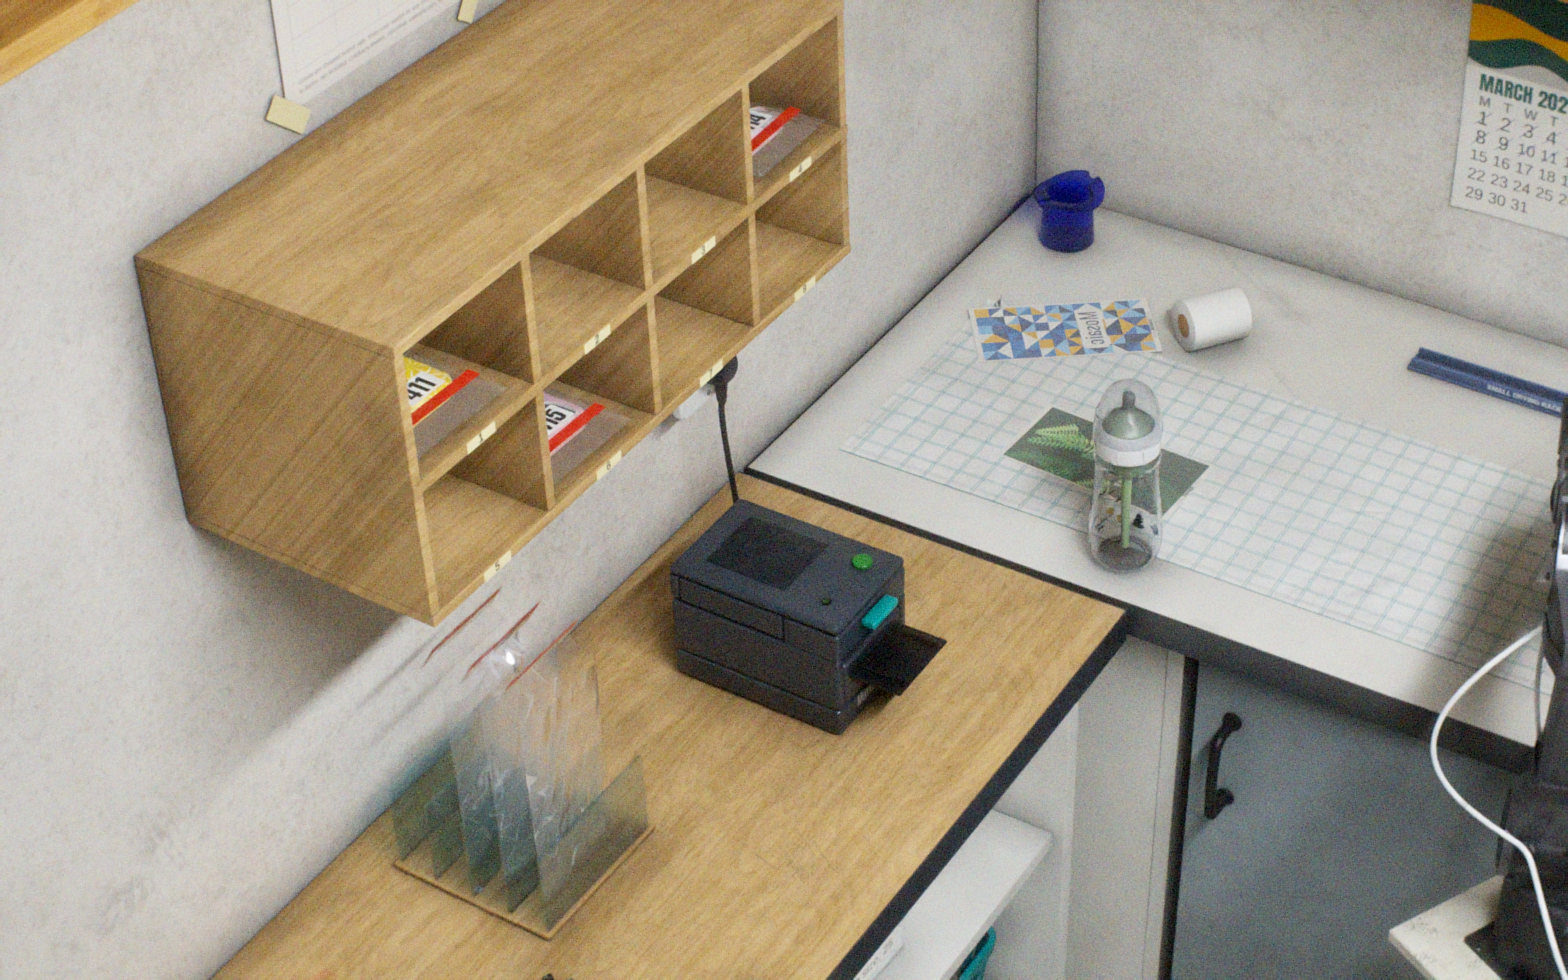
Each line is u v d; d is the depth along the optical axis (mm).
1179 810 2612
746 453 2578
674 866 2146
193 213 1781
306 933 2095
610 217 1857
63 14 1287
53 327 1694
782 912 2100
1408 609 2367
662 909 2107
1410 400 2627
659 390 1935
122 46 1669
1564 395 2605
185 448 1825
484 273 1701
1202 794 2528
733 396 2521
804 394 2646
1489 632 2337
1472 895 2103
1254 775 2476
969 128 2789
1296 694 2336
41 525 1740
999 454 2574
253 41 1780
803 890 2119
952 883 2507
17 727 1776
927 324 2762
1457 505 2486
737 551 2273
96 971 1929
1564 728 1848
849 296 2666
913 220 2739
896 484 2545
